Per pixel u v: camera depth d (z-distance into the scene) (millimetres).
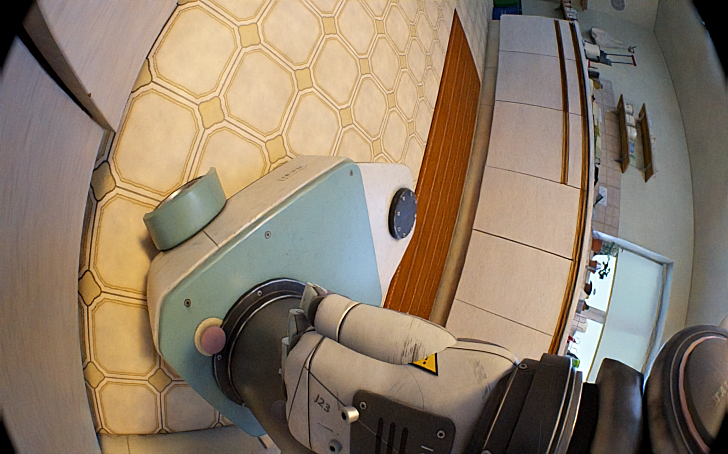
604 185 1332
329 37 517
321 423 92
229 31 334
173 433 377
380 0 606
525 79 1342
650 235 1001
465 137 1436
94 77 54
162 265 252
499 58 1479
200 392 243
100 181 227
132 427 291
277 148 502
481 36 1484
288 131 512
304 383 98
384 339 91
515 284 1253
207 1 273
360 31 586
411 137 921
